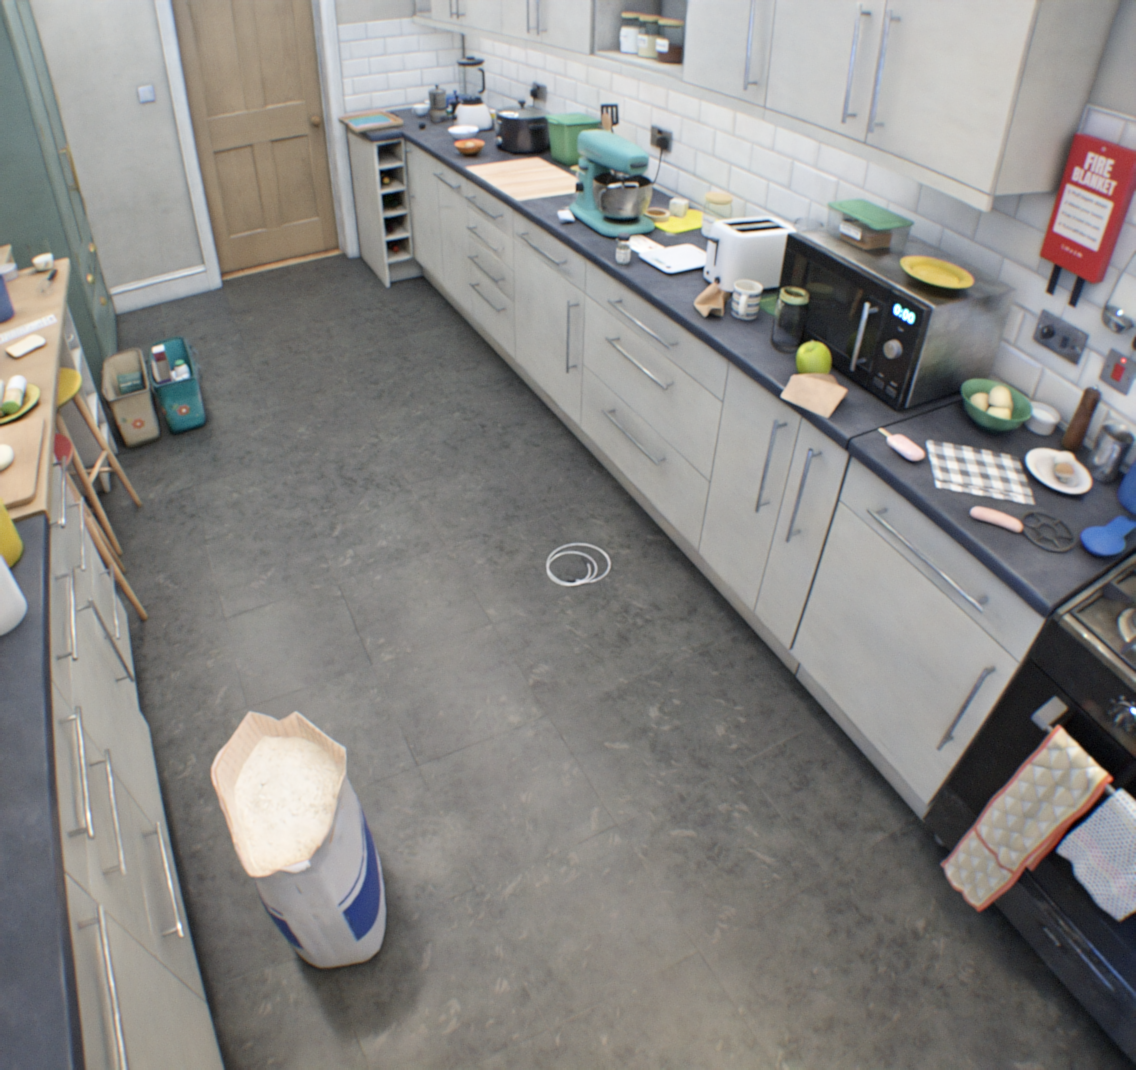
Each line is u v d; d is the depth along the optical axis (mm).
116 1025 874
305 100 4335
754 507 2203
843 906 1780
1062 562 1422
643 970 1681
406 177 4056
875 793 2028
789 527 2008
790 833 1949
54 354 2084
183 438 3335
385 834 1956
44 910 891
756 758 2135
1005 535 1486
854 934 1719
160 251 4295
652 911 1797
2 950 843
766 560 2222
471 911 1799
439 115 4090
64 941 870
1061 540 1473
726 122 2614
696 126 2771
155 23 3536
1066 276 1659
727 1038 1544
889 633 1819
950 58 1439
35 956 842
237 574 2689
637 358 2550
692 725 2227
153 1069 1010
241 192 4503
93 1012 901
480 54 4206
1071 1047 1454
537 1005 1618
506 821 1994
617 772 2110
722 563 2444
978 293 1724
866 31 1607
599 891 1841
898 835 1923
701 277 2419
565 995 1637
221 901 1783
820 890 1818
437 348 3927
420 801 2035
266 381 3699
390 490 3052
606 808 2024
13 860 941
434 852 1921
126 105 3718
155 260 4311
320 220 4842
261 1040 1524
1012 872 1493
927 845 1892
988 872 1552
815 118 1863
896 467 1659
